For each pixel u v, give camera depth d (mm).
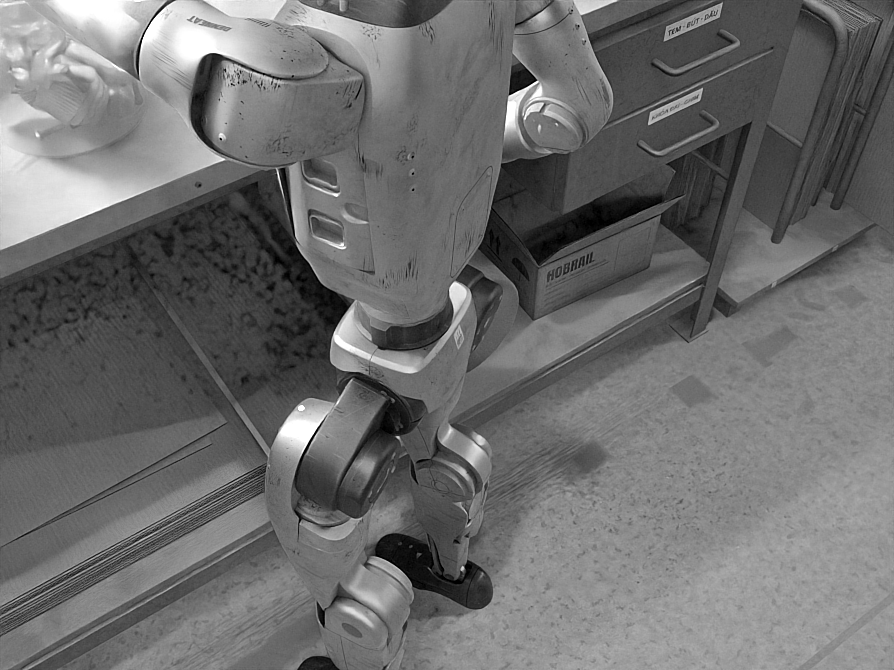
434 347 932
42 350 1607
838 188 2058
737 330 1964
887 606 1581
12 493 1431
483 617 1570
